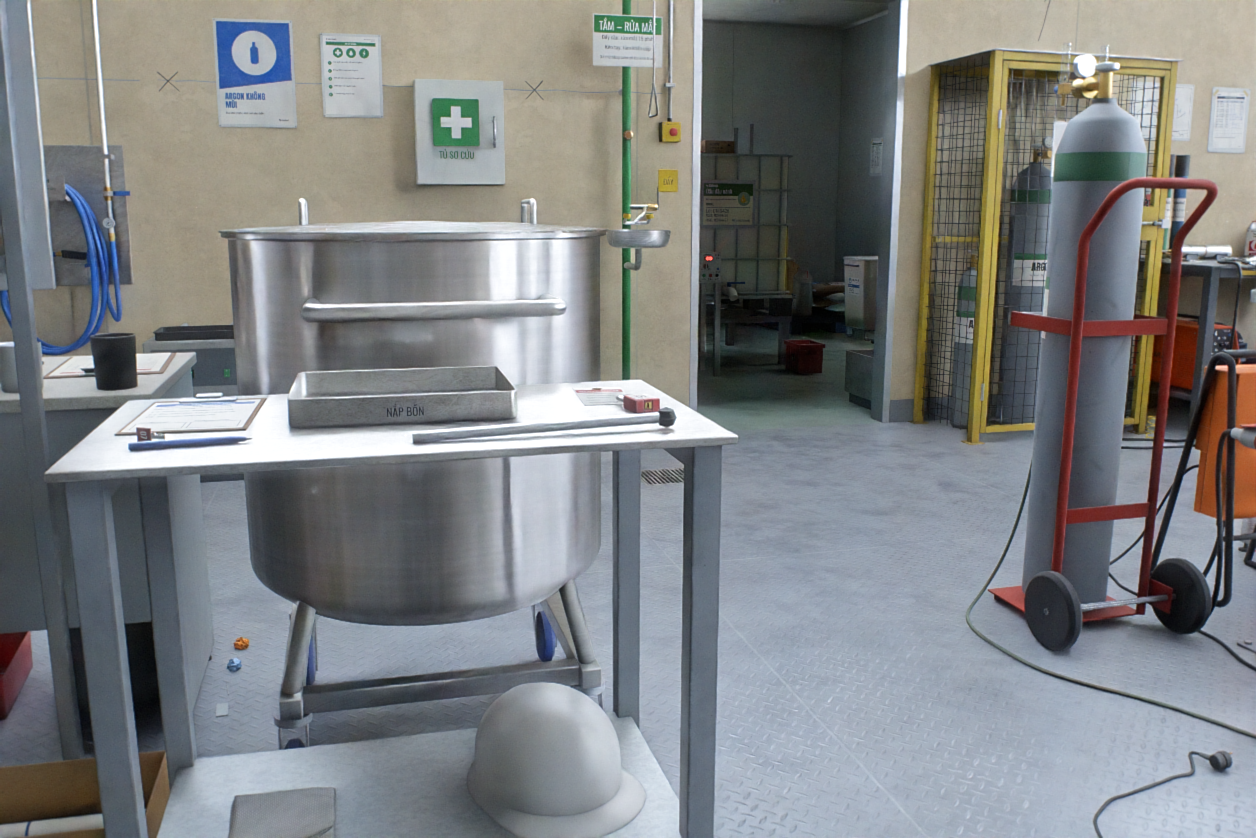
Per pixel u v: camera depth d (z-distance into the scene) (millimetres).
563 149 4776
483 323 1787
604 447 1273
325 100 4475
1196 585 2614
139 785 1247
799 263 10643
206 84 4349
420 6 4504
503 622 2789
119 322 4438
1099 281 2585
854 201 10248
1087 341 2619
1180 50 5492
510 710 1540
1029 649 2612
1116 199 2388
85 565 1160
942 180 5282
